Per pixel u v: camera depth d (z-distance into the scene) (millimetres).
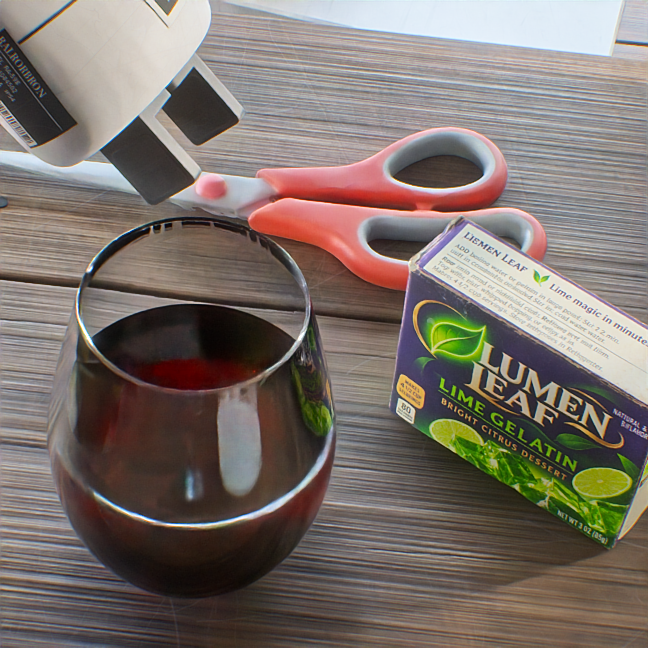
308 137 635
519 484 531
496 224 600
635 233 615
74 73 420
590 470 506
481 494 537
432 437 547
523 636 506
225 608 505
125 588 507
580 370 480
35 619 499
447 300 498
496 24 768
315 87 652
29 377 555
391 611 508
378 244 603
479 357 505
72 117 424
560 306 494
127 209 605
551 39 764
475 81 661
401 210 608
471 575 518
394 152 617
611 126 650
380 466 542
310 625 504
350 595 511
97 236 596
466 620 508
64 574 509
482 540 527
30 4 414
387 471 541
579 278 599
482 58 669
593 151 640
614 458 495
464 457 543
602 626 510
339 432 549
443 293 498
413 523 529
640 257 607
